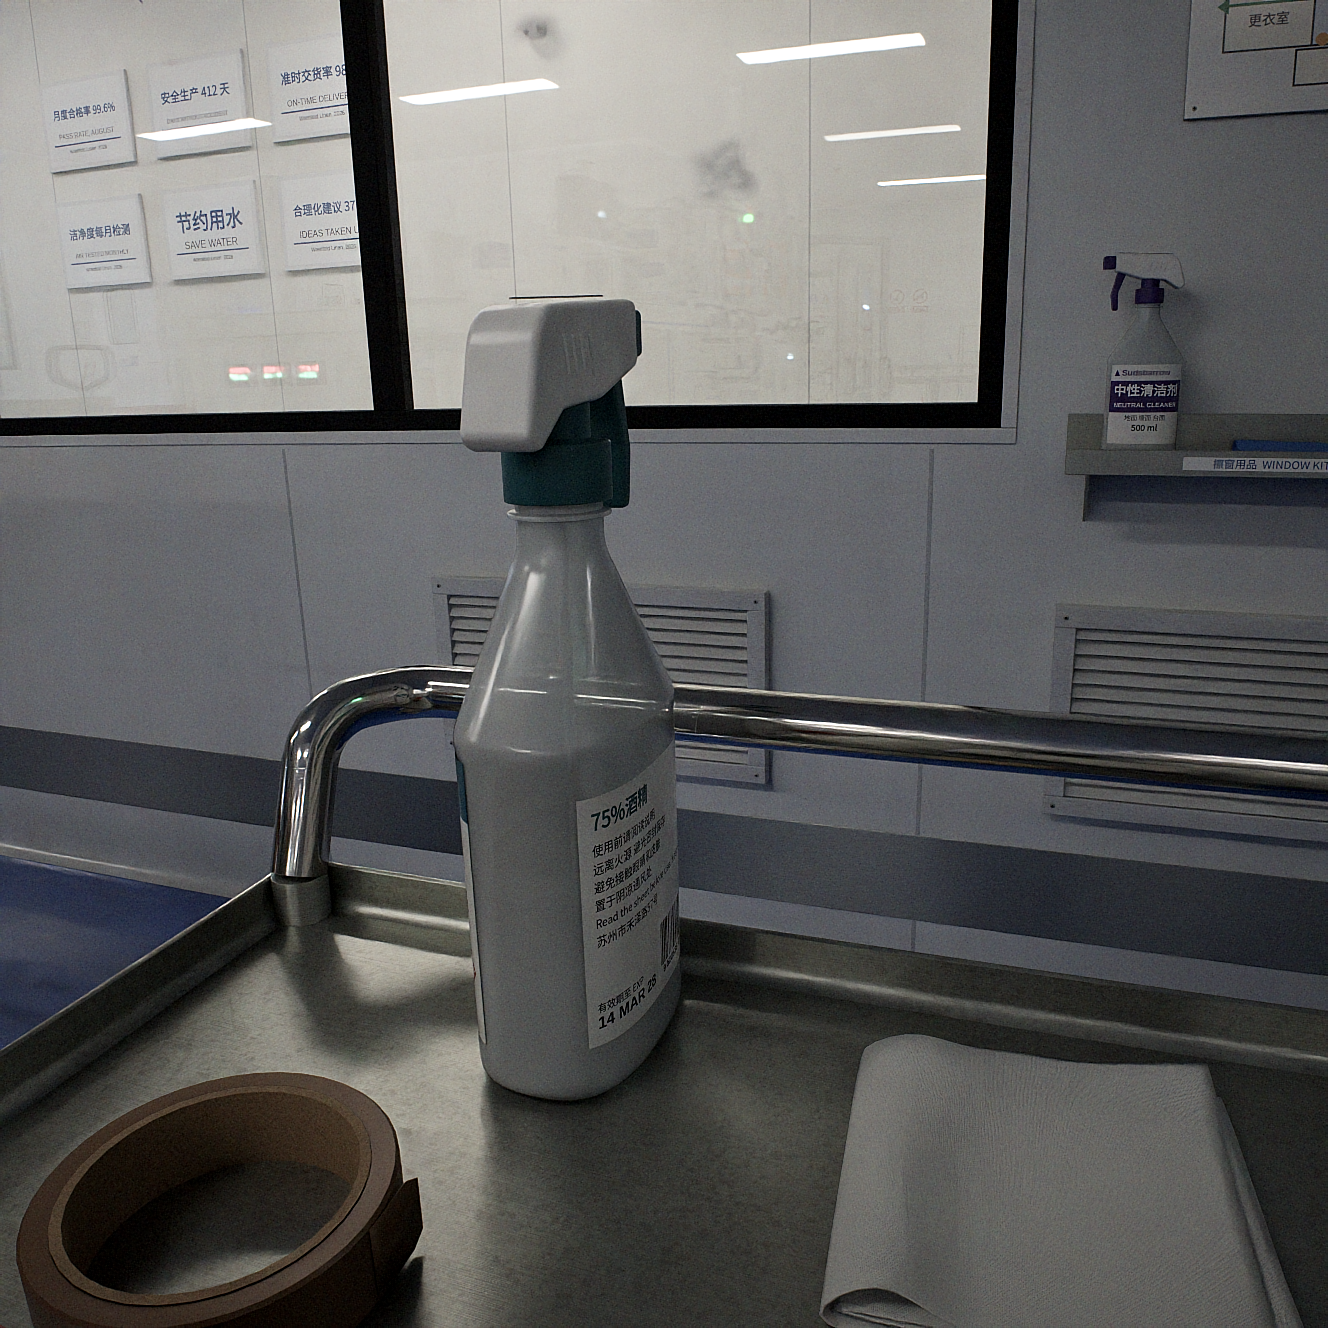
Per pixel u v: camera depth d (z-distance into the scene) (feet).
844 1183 0.997
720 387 13.161
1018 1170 1.009
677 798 6.156
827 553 5.502
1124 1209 0.956
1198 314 4.667
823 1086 1.179
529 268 13.596
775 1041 1.261
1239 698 4.971
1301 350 4.567
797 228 12.381
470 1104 1.165
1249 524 4.809
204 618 7.007
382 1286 0.914
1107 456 4.507
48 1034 1.213
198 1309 0.811
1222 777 1.274
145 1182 1.025
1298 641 4.822
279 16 13.867
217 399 15.722
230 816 7.363
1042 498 5.083
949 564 5.309
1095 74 4.565
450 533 6.219
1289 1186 1.008
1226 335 4.651
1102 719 1.338
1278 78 4.322
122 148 15.113
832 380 12.688
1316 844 5.053
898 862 5.788
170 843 7.646
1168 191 4.585
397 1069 1.227
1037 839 5.508
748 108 12.223
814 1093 1.168
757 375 12.971
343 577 6.550
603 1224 0.995
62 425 7.001
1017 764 1.356
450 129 13.479
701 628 5.769
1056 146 4.687
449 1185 1.048
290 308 14.918
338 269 14.512
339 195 14.154
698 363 13.177
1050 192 4.742
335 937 1.518
